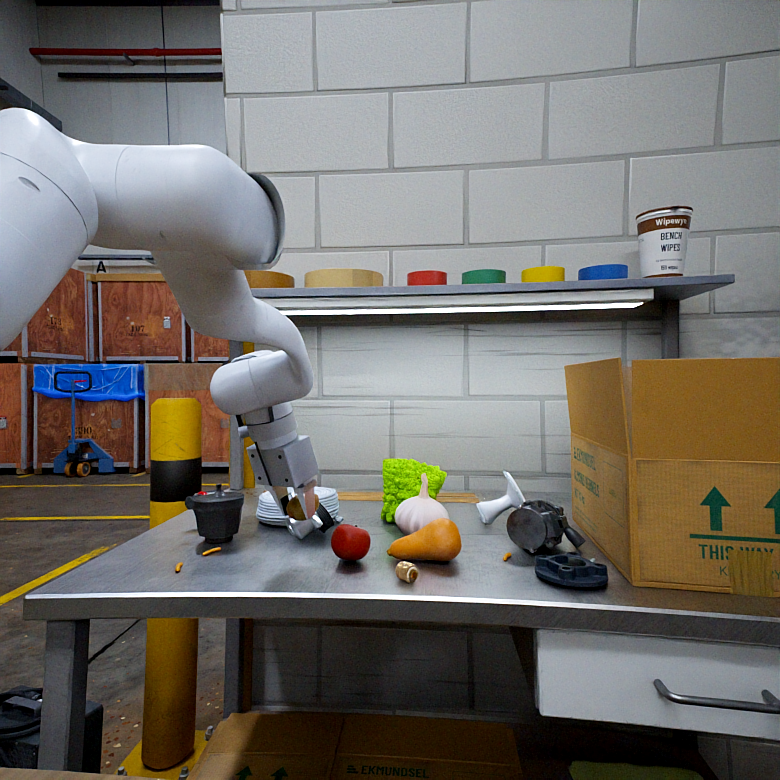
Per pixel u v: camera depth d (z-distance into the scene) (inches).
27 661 94.15
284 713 61.36
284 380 31.14
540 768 53.40
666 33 60.31
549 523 37.77
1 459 282.61
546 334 61.22
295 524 41.21
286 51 63.66
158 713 66.04
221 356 327.09
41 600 32.72
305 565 36.26
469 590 31.90
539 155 61.36
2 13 360.93
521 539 38.46
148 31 383.79
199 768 49.87
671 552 32.79
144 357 331.02
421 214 62.36
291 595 31.59
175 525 47.14
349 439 63.06
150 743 66.22
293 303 53.08
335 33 63.18
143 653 94.51
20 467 281.81
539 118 61.37
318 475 63.43
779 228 59.43
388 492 46.56
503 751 51.46
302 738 53.17
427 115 62.34
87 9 387.05
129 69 384.95
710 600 31.40
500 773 48.80
